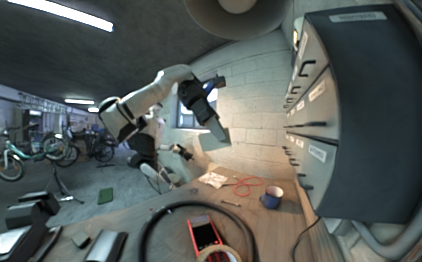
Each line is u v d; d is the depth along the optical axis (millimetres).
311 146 110
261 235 142
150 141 530
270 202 247
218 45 788
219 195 378
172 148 974
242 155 697
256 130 628
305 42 70
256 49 561
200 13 61
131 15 249
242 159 696
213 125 217
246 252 97
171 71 219
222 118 819
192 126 1279
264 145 587
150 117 508
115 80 1125
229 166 771
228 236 159
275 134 536
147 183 1374
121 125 159
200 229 165
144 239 108
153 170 561
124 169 1594
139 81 1450
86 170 888
